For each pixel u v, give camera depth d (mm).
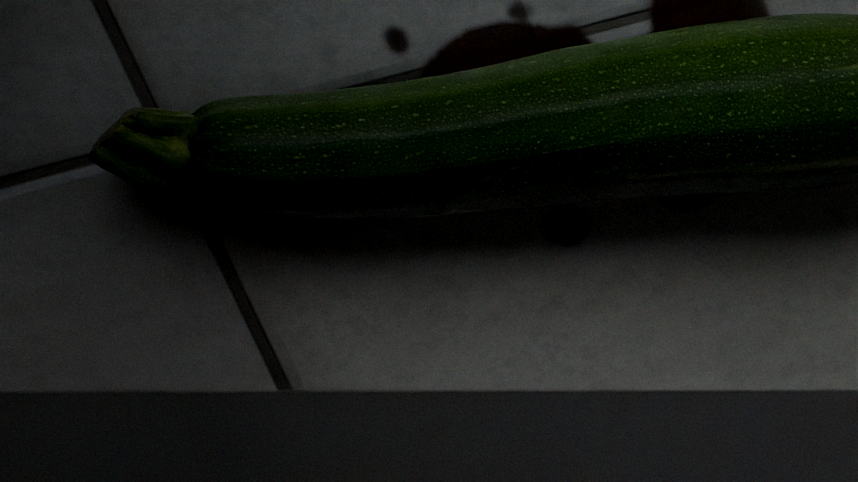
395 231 430
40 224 406
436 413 91
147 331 417
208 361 422
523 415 92
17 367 409
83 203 408
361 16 419
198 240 417
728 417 93
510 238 439
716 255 456
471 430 89
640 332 454
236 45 412
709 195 453
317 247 425
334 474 81
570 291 446
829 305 468
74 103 403
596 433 89
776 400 97
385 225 429
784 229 461
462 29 427
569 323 448
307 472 81
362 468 82
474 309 440
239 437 86
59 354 412
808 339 468
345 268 428
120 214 410
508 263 440
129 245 412
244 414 90
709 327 459
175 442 85
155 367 419
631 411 94
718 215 455
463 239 436
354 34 419
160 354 419
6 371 409
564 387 450
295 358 428
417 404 93
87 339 413
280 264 423
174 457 82
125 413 89
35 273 407
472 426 89
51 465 80
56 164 404
